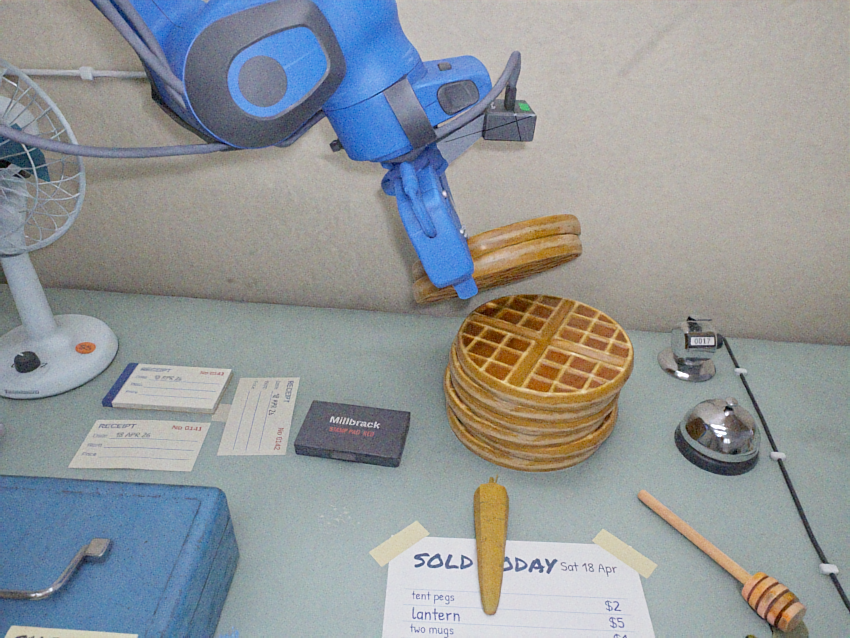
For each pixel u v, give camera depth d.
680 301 0.860
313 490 0.643
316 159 0.808
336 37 0.463
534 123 0.537
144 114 0.800
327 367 0.801
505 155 0.778
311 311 0.901
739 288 0.840
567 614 0.539
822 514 0.625
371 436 0.683
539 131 0.757
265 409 0.735
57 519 0.504
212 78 0.429
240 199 0.850
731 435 0.652
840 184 0.752
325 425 0.695
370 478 0.657
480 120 0.539
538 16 0.690
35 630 0.430
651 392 0.769
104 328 0.824
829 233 0.786
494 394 0.617
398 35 0.493
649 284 0.852
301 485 0.648
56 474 0.656
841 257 0.801
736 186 0.767
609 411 0.647
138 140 0.820
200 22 0.436
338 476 0.658
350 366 0.803
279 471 0.663
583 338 0.666
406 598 0.549
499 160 0.782
